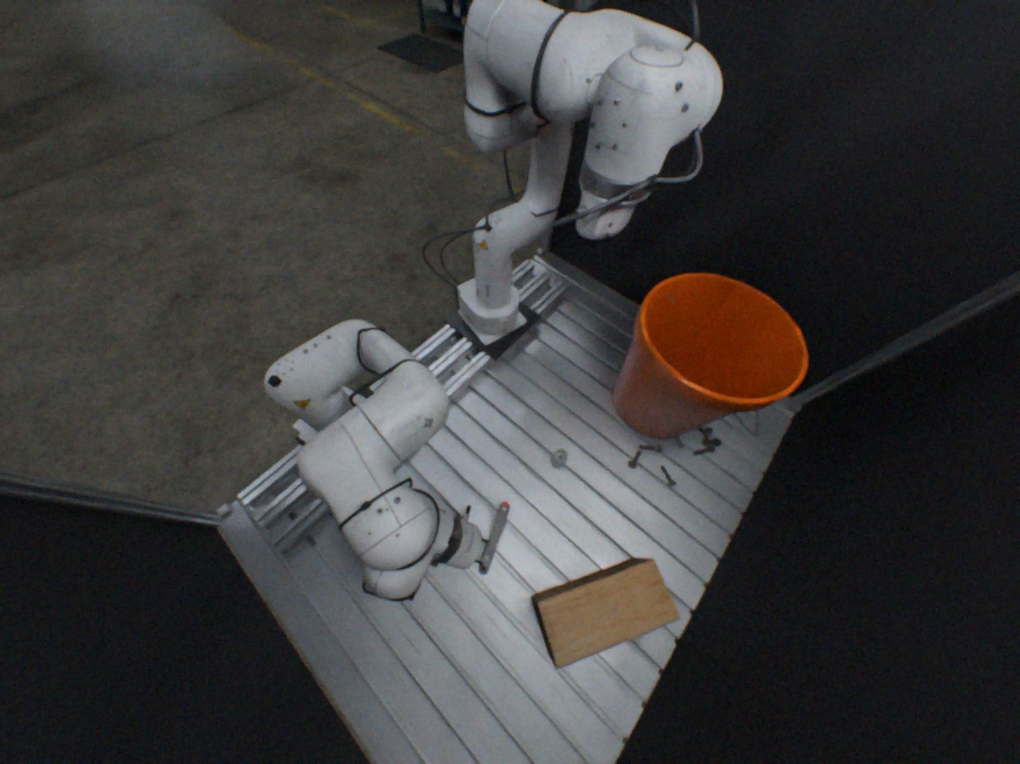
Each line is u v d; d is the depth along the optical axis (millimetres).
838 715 305
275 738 407
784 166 549
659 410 623
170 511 549
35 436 1586
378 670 555
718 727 401
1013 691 227
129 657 344
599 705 537
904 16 392
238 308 1970
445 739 516
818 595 408
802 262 617
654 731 483
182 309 1963
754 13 467
